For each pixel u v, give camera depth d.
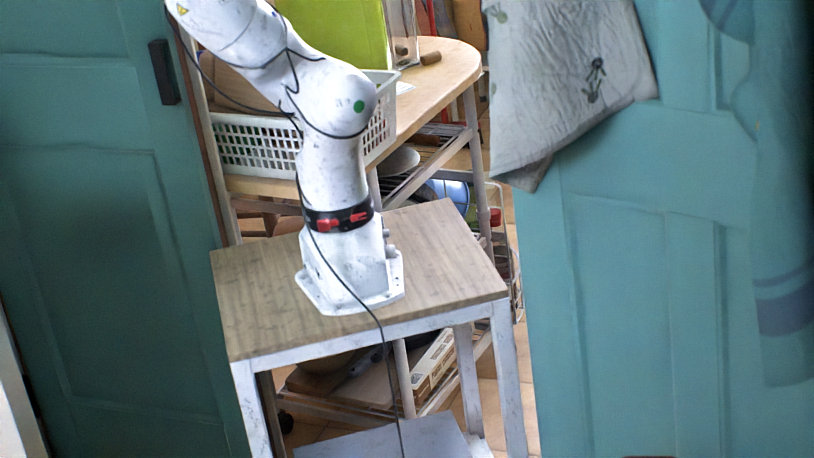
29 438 1.796
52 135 2.334
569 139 1.714
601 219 1.852
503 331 2.024
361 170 2.024
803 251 1.467
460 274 2.056
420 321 1.984
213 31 1.804
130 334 2.520
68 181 2.385
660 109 1.687
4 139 2.388
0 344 1.728
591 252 1.894
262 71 1.871
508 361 2.051
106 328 2.540
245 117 2.219
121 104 2.232
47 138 2.343
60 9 2.194
